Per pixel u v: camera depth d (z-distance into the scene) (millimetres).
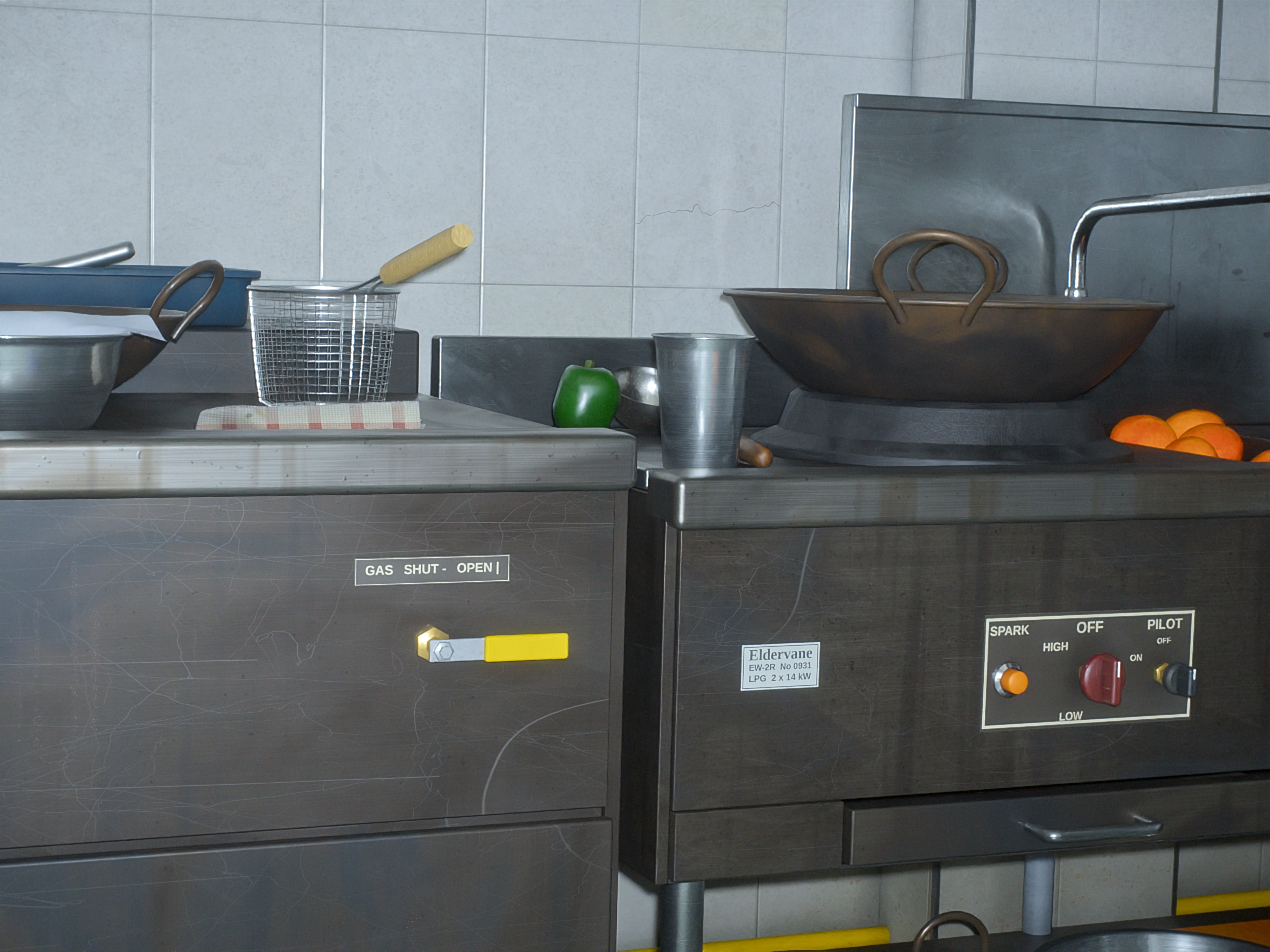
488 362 2607
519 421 2125
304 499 1798
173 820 1786
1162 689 2158
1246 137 2949
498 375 2613
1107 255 2891
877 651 2044
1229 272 2960
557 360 2637
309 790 1824
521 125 2796
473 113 2772
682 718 1981
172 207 2652
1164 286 2927
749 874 2014
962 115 2796
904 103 2756
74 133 2604
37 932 1734
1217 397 2974
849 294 2571
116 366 1873
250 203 2685
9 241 2590
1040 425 2236
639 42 2840
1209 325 2958
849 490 1997
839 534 2018
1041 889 2920
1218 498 2139
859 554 2028
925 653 2062
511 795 1887
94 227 2622
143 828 1778
